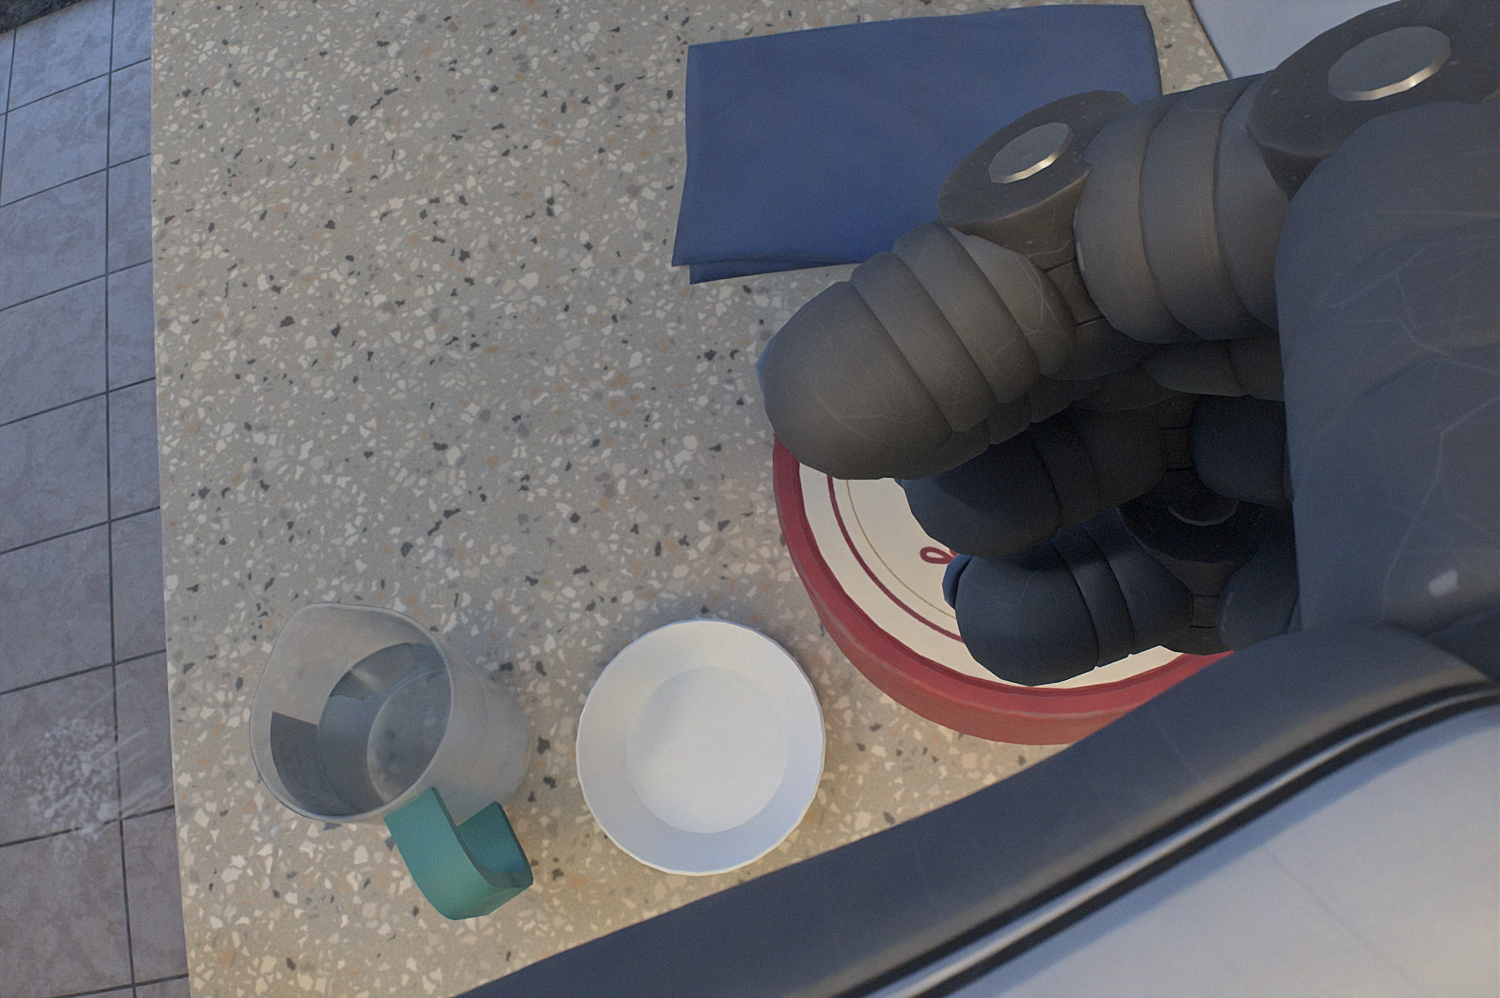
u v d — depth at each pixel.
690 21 0.595
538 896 0.454
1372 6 0.404
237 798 0.486
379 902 0.463
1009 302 0.096
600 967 0.050
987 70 0.552
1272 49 0.492
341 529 0.523
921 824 0.050
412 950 0.454
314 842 0.475
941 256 0.097
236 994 0.458
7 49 1.942
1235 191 0.082
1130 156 0.089
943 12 0.573
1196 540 0.146
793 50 0.573
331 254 0.577
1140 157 0.088
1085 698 0.382
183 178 0.610
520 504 0.514
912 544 0.409
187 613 0.520
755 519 0.495
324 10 0.637
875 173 0.544
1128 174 0.088
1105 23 0.551
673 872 0.430
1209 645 0.155
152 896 1.380
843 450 0.100
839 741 0.458
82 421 1.636
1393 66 0.075
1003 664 0.150
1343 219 0.067
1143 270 0.089
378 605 0.508
